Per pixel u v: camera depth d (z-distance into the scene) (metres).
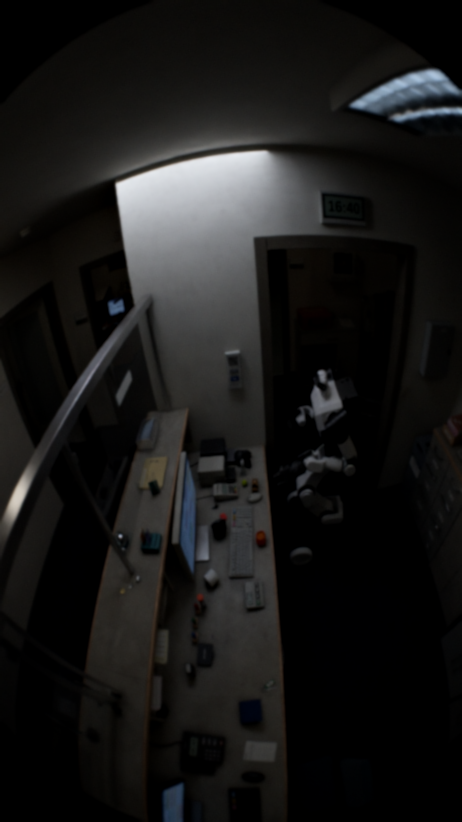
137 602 1.051
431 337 1.682
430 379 1.961
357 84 0.296
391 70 0.173
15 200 0.651
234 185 1.349
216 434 2.210
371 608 1.791
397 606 1.726
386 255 3.387
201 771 0.638
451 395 2.036
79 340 3.244
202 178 1.321
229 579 1.482
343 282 3.654
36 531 2.230
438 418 2.164
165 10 0.103
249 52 0.287
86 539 2.567
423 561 1.935
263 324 1.772
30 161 0.432
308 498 2.048
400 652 1.424
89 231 2.567
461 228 1.289
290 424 2.202
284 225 1.468
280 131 0.944
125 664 0.828
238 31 0.205
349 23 0.111
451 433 1.680
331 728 1.143
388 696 1.187
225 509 1.851
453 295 1.578
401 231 1.410
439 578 1.612
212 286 1.659
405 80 0.187
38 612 1.846
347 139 0.946
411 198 1.275
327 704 1.303
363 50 0.191
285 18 0.151
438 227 1.337
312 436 3.378
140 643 0.907
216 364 1.921
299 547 2.174
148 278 1.615
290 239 1.500
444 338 1.676
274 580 1.445
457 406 2.027
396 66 0.153
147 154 1.011
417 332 1.765
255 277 1.633
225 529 1.676
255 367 1.935
